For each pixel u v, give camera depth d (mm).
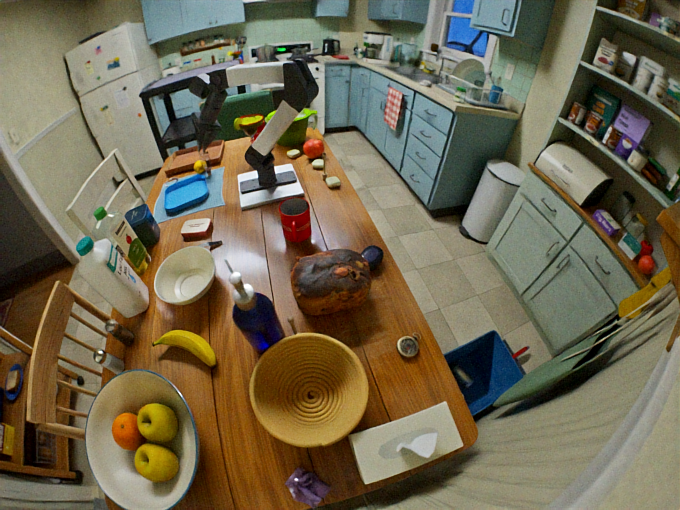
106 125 1615
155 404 340
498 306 1443
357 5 2066
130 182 829
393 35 2344
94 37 1033
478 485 241
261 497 313
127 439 282
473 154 1525
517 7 752
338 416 394
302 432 358
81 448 694
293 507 308
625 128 642
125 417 308
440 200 1793
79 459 649
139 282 516
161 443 340
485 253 1711
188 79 1106
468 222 1769
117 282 425
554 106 1065
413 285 1525
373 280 620
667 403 100
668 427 75
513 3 745
